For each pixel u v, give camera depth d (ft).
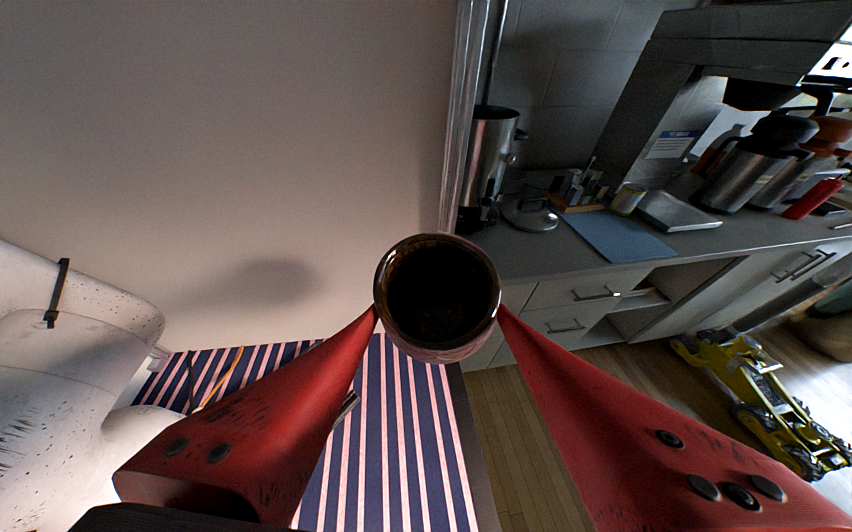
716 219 2.592
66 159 0.678
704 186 2.933
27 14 0.468
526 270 2.155
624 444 0.168
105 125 0.635
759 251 2.432
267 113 0.672
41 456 0.424
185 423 0.195
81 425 0.494
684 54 2.173
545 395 0.262
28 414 0.422
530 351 0.309
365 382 1.407
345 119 0.709
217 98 0.631
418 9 0.559
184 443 0.174
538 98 3.196
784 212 2.869
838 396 3.728
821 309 4.293
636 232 2.572
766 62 1.677
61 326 0.513
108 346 0.564
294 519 0.978
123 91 0.590
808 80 1.814
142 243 0.921
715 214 2.885
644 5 2.623
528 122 3.406
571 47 2.832
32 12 0.468
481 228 2.511
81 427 0.494
